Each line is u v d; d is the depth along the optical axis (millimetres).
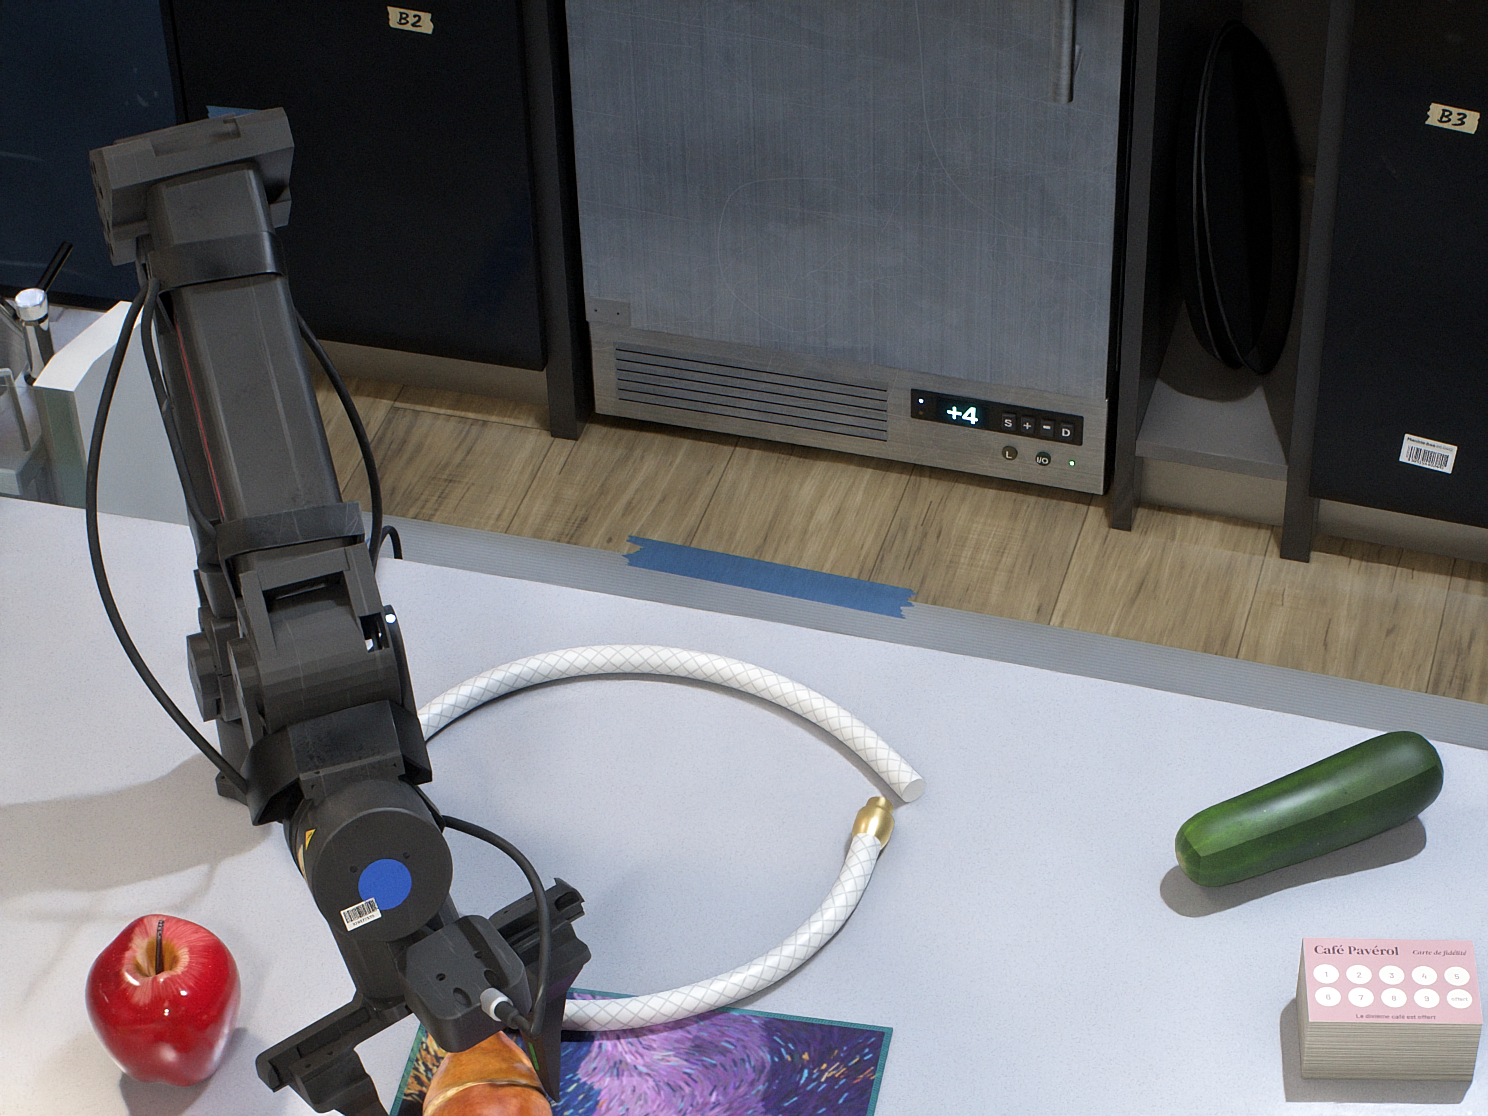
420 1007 1530
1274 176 3625
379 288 3553
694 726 1886
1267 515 3581
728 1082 1717
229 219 1520
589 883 1808
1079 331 3418
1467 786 1861
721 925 1789
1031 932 1788
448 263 3507
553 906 1637
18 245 3623
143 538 1990
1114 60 3176
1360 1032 1698
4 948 1776
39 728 1885
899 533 3573
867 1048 1732
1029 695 1904
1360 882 1813
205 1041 1677
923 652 1927
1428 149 3126
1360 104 3109
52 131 3496
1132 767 1868
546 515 3590
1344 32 3081
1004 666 1920
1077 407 3501
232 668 1535
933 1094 1716
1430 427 3358
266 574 1506
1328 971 1714
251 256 1518
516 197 3424
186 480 1505
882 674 1914
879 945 1781
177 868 1814
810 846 1827
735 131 3339
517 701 1899
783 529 3576
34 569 1973
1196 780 1862
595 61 3316
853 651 1927
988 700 1901
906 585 3520
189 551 1983
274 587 1506
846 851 1825
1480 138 3103
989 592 3514
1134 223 3295
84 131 3487
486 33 3284
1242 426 3506
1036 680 1912
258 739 1525
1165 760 1872
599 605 1951
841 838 1831
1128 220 3295
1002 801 1850
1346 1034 1699
